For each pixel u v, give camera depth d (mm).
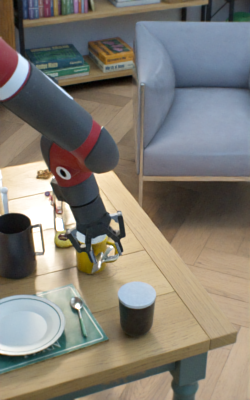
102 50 4620
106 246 1858
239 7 5124
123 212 2108
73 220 2073
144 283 1681
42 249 1960
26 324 1702
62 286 1826
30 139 4055
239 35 3443
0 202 2145
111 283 1847
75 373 1593
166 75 3181
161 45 3373
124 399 2526
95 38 4824
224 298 2969
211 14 5067
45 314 1724
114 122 4231
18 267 1833
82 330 1686
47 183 2233
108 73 4577
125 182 3693
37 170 2296
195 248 3245
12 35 4086
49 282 1847
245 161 3114
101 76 4547
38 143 4018
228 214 3467
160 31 3453
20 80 1336
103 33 4828
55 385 1567
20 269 1837
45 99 1376
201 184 3684
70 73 4500
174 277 1868
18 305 1746
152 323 1683
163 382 2593
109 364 1616
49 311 1727
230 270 3119
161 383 2589
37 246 1971
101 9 4405
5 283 1843
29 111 1376
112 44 4705
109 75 4565
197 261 3168
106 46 4676
